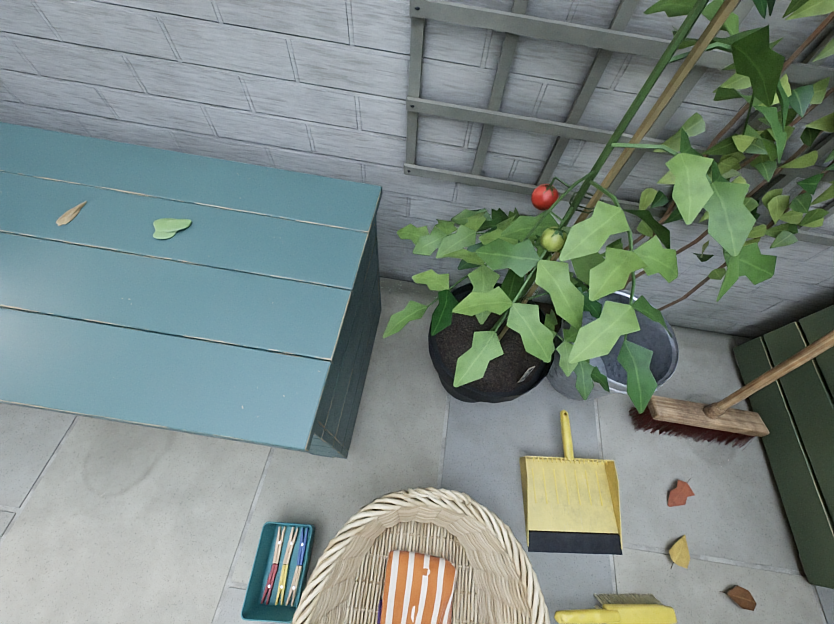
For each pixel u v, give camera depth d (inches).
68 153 23.53
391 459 35.39
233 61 24.38
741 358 42.98
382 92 24.80
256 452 34.63
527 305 15.28
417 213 34.87
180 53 24.41
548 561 32.32
